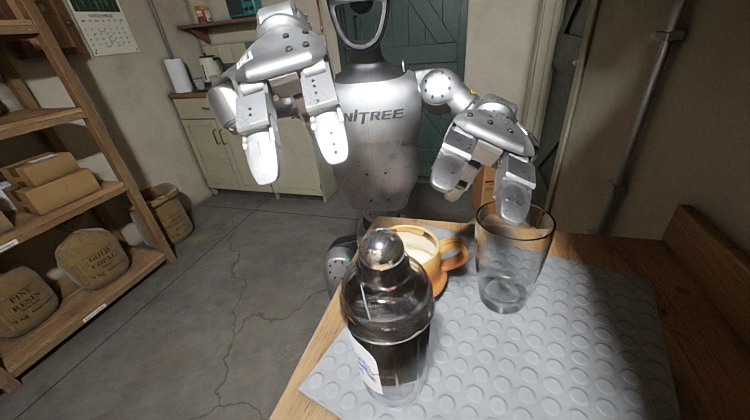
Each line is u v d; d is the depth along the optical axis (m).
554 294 0.422
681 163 0.500
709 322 0.372
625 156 0.639
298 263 1.845
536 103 1.878
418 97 0.572
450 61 2.148
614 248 0.497
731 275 0.368
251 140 0.239
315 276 1.734
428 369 0.347
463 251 0.411
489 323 0.392
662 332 0.361
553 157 1.629
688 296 0.406
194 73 2.518
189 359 1.348
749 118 0.383
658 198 0.553
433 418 0.304
